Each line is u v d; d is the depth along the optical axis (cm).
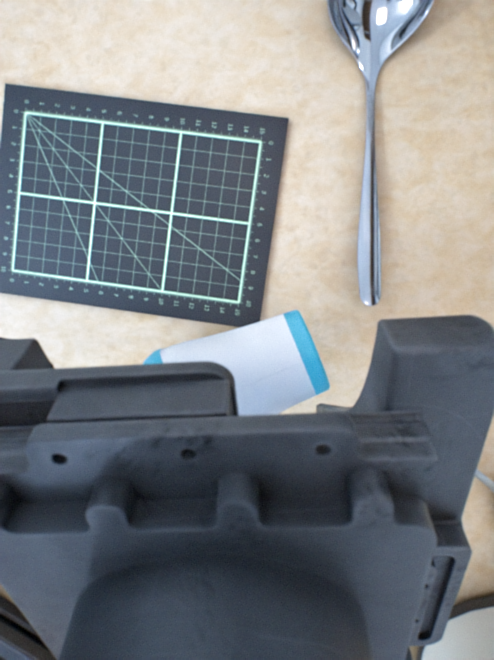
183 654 6.6
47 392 8.1
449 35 28.5
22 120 30.3
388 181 29.6
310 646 7.0
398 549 7.5
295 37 29.0
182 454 7.3
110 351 31.8
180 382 8.1
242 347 17.7
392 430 7.5
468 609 30.6
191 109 29.6
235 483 7.2
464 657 27.8
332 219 30.0
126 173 30.2
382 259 30.1
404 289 30.2
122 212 30.5
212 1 29.1
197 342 18.0
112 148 30.1
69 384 8.2
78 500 7.9
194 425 7.1
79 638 7.6
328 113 29.4
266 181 29.7
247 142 29.6
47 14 29.8
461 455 9.7
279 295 30.7
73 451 7.2
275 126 29.4
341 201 29.9
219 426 7.0
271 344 17.7
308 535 7.3
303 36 29.0
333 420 6.9
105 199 30.5
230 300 30.7
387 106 29.1
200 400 7.7
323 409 17.0
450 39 28.5
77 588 8.5
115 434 7.0
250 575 7.5
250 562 7.7
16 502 7.9
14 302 31.8
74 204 30.6
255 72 29.4
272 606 7.2
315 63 29.1
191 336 31.3
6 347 9.3
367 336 30.6
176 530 7.4
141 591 7.5
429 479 7.3
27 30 29.9
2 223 31.0
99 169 30.3
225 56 29.4
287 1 28.8
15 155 30.5
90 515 7.2
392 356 8.4
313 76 29.2
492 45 28.4
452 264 29.9
